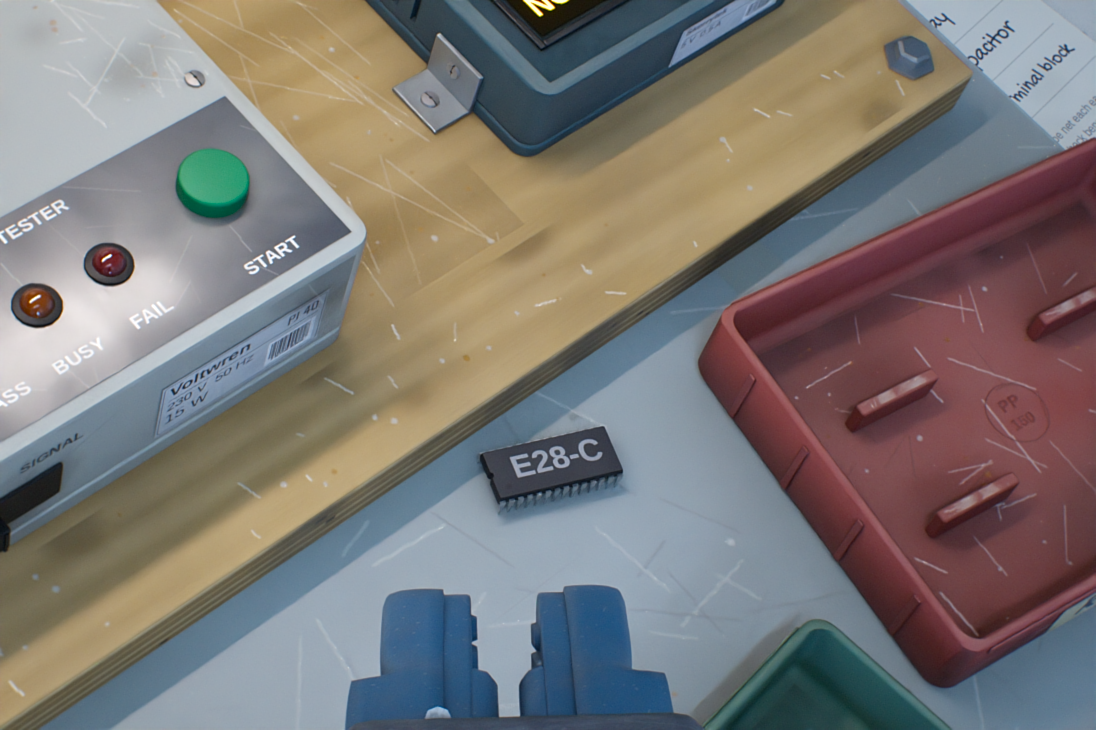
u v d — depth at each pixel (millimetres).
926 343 667
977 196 669
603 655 277
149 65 580
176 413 563
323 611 583
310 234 564
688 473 629
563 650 279
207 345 546
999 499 639
